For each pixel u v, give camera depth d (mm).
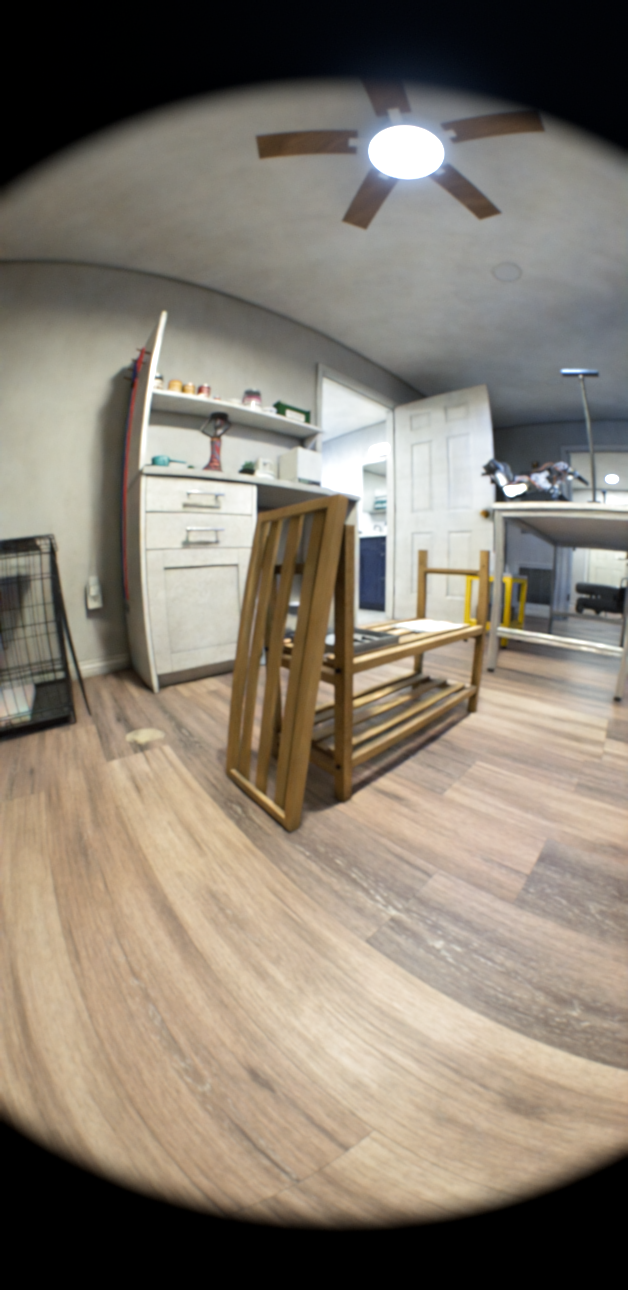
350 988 279
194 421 1512
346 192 570
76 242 468
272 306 1513
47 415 958
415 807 639
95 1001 191
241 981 278
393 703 934
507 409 2905
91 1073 95
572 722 968
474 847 514
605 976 216
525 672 1523
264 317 1553
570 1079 101
